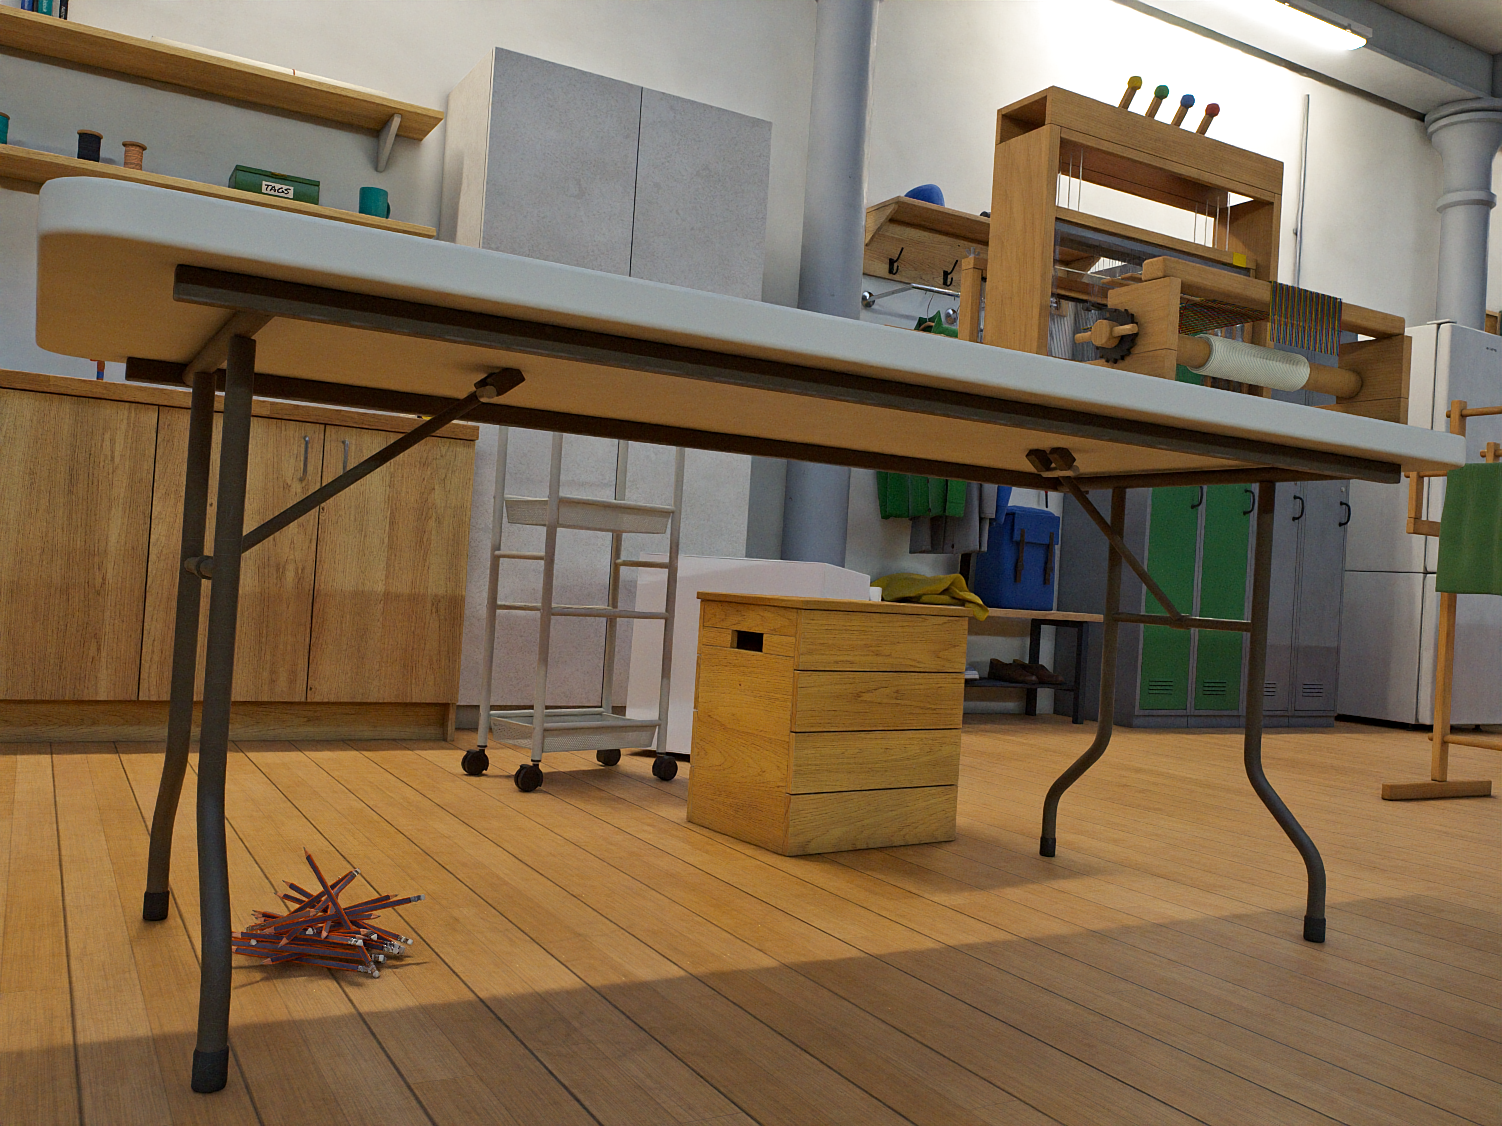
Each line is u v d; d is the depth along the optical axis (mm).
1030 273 1799
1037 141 1803
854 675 2223
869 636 2241
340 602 3102
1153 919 1880
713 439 1970
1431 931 1915
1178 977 1593
